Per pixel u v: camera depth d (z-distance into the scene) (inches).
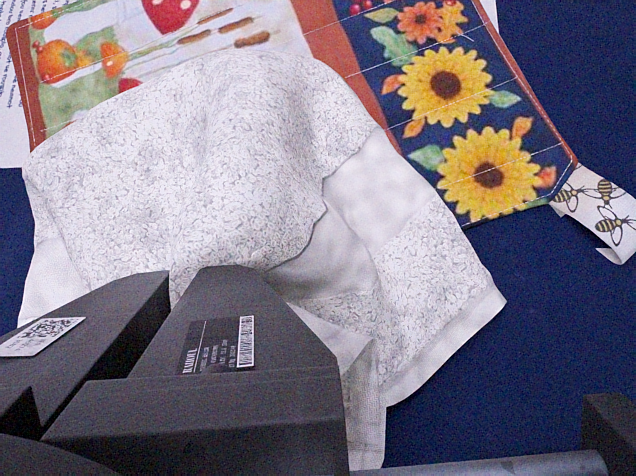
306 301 7.37
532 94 8.98
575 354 7.79
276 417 2.23
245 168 6.00
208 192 5.77
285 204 6.10
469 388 7.83
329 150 8.08
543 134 8.71
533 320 8.01
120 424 2.27
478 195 8.52
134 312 4.33
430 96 9.16
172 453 2.23
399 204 8.14
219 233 5.48
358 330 7.37
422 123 9.00
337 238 6.64
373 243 8.14
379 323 7.40
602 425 2.41
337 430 2.21
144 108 8.24
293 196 6.28
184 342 3.64
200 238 5.38
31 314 7.57
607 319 7.88
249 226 5.71
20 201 9.84
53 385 3.21
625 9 9.46
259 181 5.98
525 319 8.03
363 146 8.16
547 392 7.68
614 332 7.81
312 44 9.72
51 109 10.07
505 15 9.74
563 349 7.83
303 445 2.22
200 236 5.38
